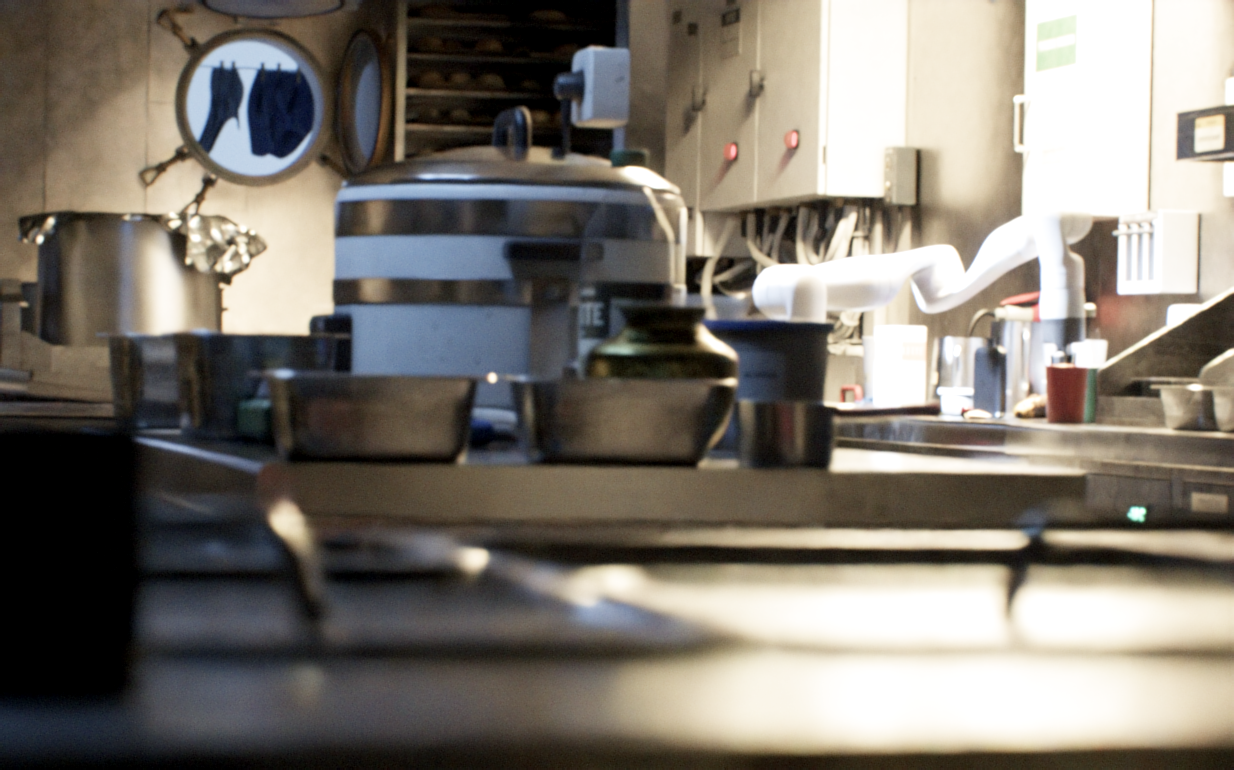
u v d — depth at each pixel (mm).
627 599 1005
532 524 2544
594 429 2562
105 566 776
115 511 776
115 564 776
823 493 2603
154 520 909
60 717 668
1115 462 5146
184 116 10190
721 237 8834
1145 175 6582
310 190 10317
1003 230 5971
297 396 2504
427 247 3446
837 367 7999
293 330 10307
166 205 10205
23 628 773
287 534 918
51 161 10116
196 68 10198
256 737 639
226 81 11376
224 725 659
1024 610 1054
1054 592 1147
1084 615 1036
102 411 6186
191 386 3146
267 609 992
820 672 821
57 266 7231
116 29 10163
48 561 774
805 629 899
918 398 6419
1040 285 7119
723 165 8638
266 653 832
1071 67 6604
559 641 851
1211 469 4762
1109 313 6761
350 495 2509
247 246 7360
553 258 3407
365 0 10354
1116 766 683
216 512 914
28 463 773
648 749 658
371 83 9978
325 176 10329
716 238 8874
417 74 10393
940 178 7715
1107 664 860
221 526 913
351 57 10165
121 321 7180
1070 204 5879
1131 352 5536
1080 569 1441
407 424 2524
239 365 3135
